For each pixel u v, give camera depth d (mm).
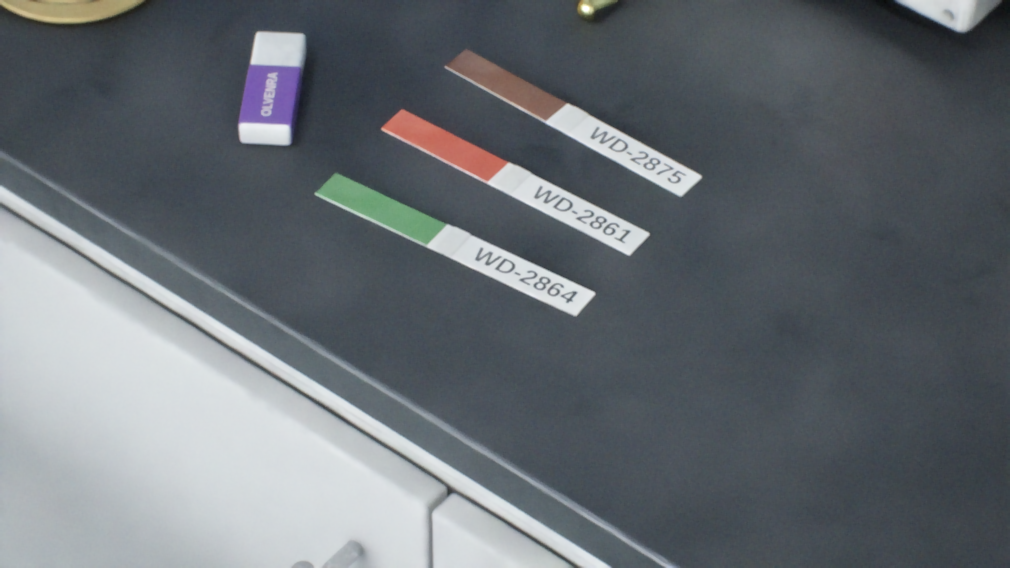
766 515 1081
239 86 1247
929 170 1213
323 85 1248
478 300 1158
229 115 1234
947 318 1153
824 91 1247
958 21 1248
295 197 1199
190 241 1181
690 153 1219
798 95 1245
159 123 1231
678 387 1126
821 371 1132
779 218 1192
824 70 1256
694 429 1111
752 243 1182
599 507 1084
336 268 1171
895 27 1276
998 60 1261
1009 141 1225
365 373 1131
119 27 1274
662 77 1253
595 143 1222
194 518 1495
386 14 1281
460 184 1205
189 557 1527
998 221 1191
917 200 1200
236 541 1479
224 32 1272
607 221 1189
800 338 1145
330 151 1219
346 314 1153
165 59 1259
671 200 1199
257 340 1168
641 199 1200
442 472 1340
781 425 1113
